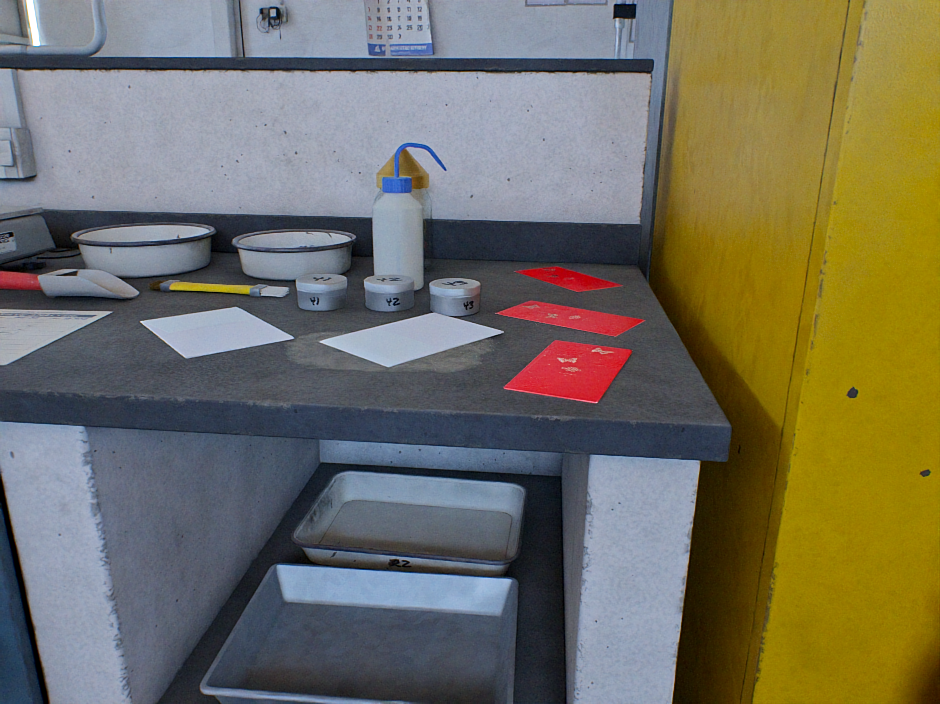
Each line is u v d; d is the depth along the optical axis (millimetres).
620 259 1261
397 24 4252
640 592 690
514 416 617
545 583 1091
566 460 1192
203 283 1086
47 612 774
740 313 752
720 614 780
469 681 897
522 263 1267
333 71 1238
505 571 1095
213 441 981
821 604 620
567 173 1248
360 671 911
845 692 644
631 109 1206
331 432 639
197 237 1140
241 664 901
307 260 1095
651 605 693
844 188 516
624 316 926
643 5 1721
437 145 1256
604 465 654
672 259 1173
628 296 1037
